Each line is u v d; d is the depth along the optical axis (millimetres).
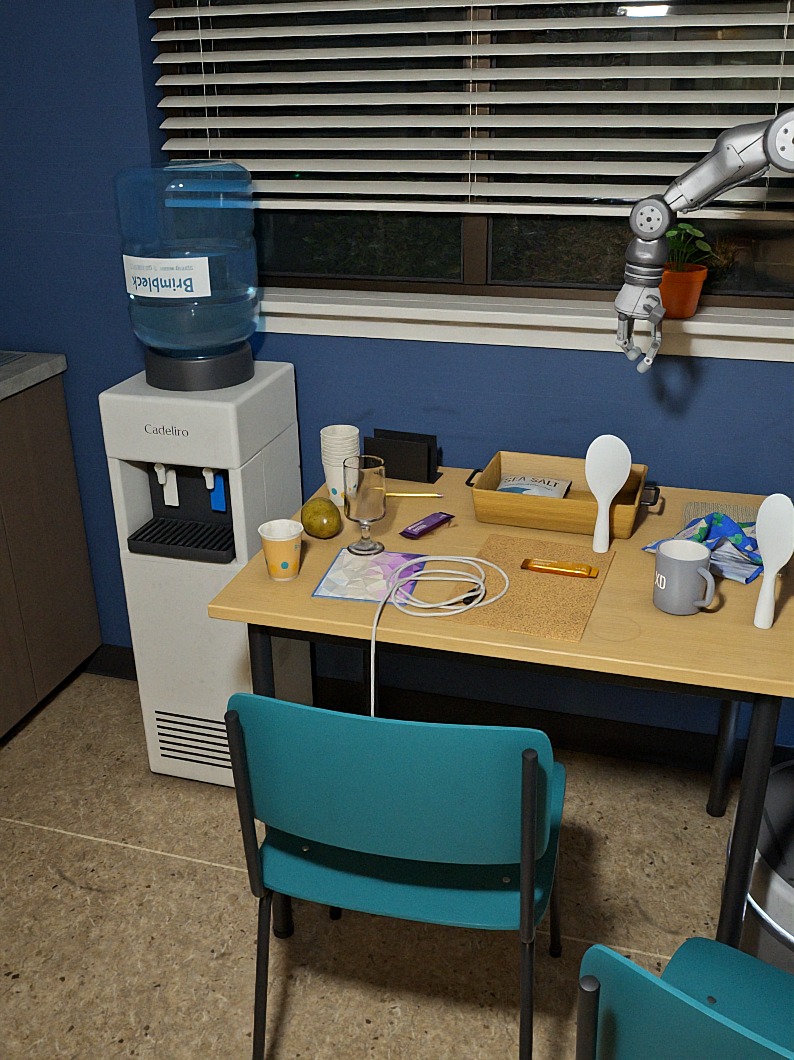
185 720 2270
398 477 2086
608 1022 925
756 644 1465
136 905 2004
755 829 1531
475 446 2215
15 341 2447
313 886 1421
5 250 2354
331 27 1996
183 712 2262
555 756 2429
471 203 2047
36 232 2312
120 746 2490
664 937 1910
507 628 1514
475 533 1836
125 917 1975
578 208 1975
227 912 1985
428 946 1900
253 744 1306
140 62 2085
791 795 1916
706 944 1322
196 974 1846
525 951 1367
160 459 2010
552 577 1666
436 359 2161
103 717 2605
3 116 2220
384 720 1211
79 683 2754
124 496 2086
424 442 2096
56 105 2175
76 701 2674
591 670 1453
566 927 1937
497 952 1884
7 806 2285
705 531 1741
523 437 2175
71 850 2151
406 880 1437
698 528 1737
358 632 1540
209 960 1876
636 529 1842
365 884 1429
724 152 1443
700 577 1518
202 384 1991
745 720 2293
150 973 1849
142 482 2151
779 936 1713
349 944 1907
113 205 2231
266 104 2068
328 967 1858
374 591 1630
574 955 1874
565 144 1951
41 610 2454
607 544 1745
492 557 1738
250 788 1354
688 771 2368
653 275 1558
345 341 2203
